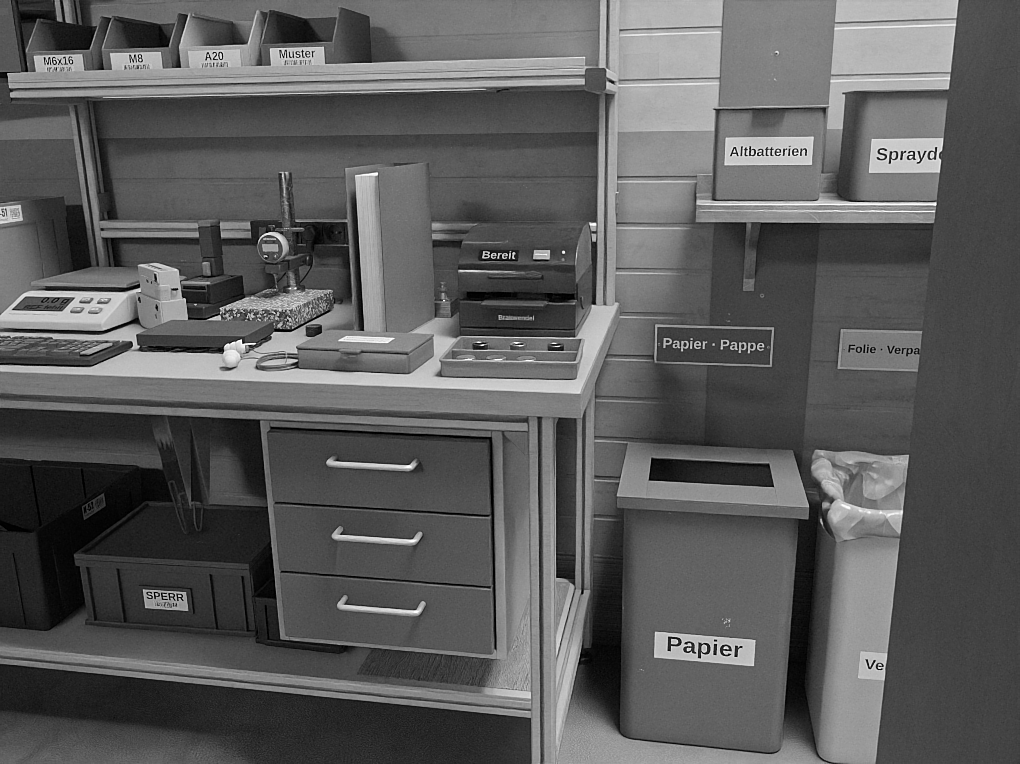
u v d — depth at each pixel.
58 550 2.081
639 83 1.981
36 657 2.003
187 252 2.279
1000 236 0.354
